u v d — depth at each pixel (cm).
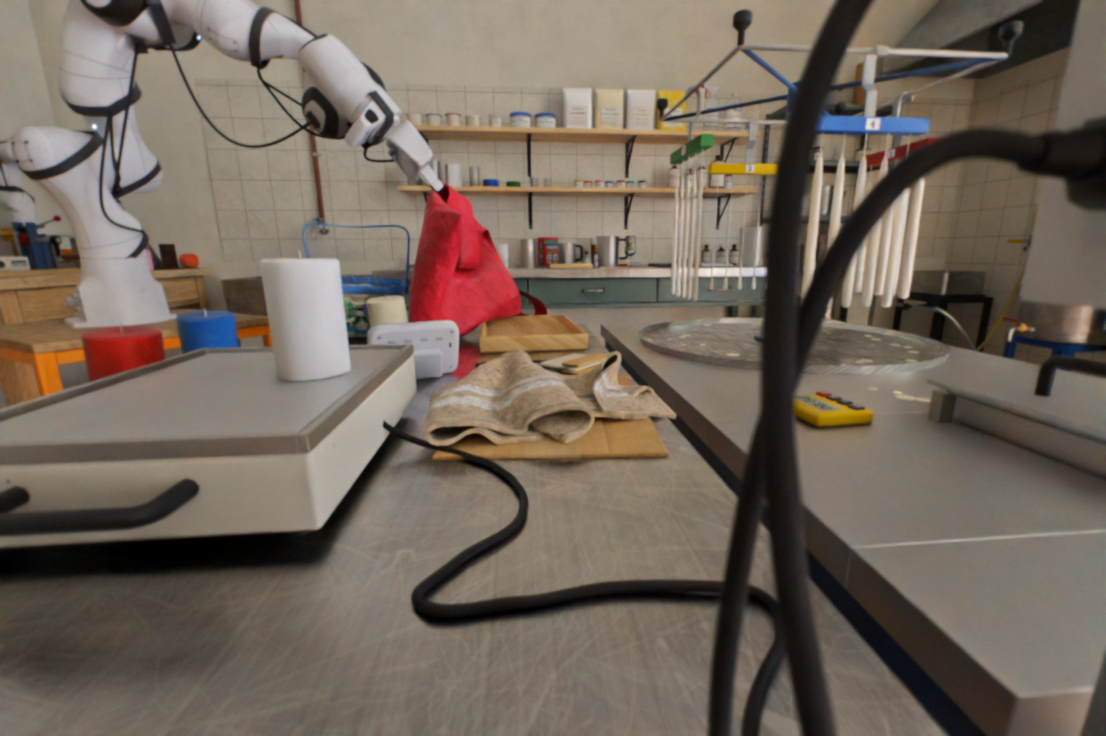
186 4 92.7
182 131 260.9
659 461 44.0
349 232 279.7
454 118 255.3
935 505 36.2
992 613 25.4
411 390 56.7
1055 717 21.2
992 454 45.2
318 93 93.8
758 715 19.4
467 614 25.2
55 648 23.4
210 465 29.2
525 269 230.4
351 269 284.9
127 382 42.9
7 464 28.0
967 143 10.4
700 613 25.5
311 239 278.6
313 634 24.2
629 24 270.1
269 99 260.9
